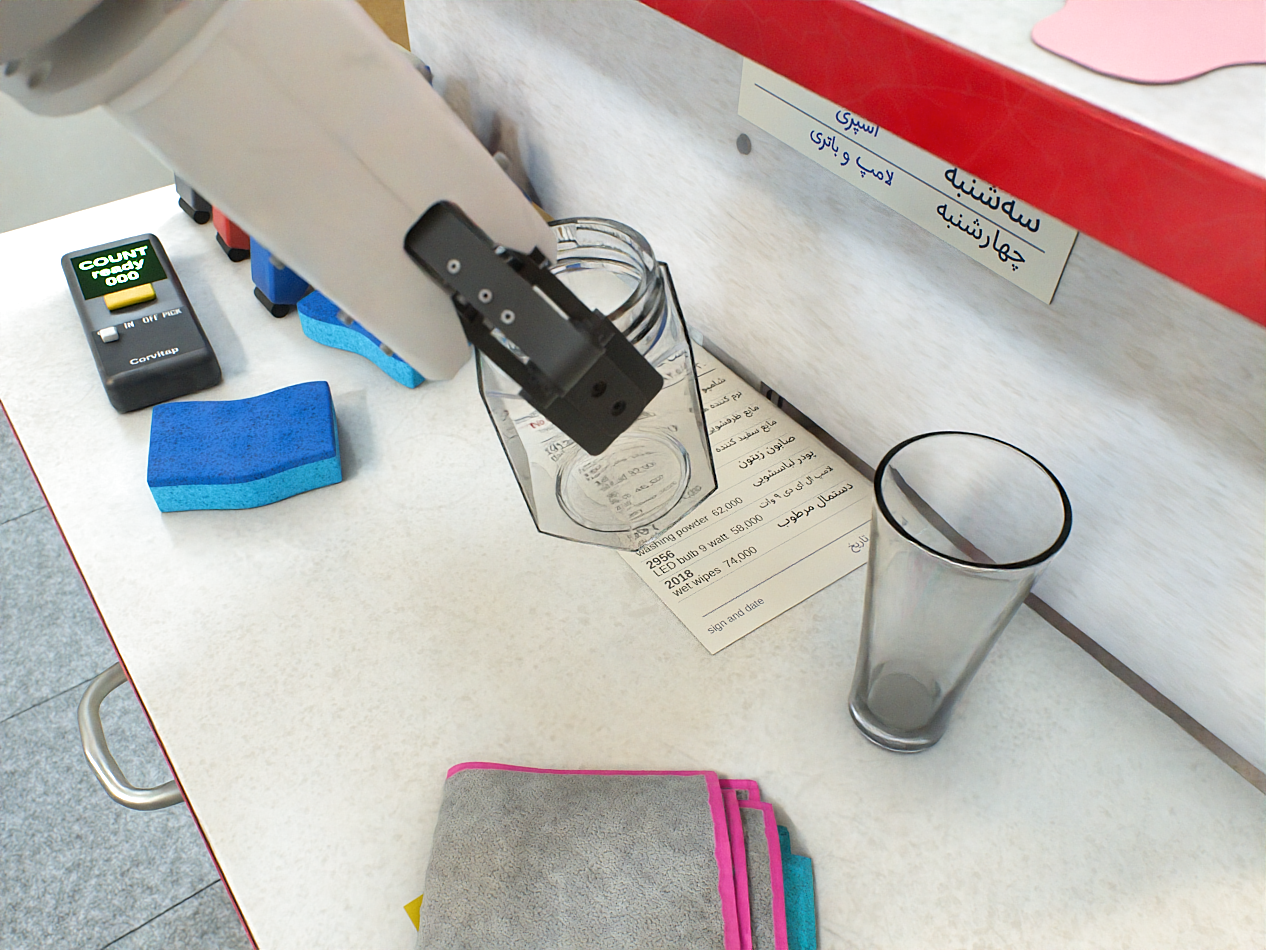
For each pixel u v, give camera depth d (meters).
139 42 0.183
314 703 0.489
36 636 1.612
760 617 0.529
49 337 0.686
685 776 0.457
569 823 0.421
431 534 0.567
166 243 0.769
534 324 0.227
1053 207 0.199
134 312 0.662
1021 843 0.445
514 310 0.227
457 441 0.620
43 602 1.660
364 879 0.430
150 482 0.557
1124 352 0.434
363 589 0.539
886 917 0.422
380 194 0.212
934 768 0.470
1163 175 0.178
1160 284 0.408
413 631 0.520
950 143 0.212
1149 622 0.483
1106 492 0.472
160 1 0.186
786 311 0.608
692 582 0.545
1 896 1.323
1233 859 0.442
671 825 0.422
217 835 0.442
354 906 0.421
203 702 0.489
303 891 0.426
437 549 0.559
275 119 0.193
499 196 0.230
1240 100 0.188
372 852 0.438
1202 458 0.425
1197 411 0.418
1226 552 0.434
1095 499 0.479
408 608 0.530
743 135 0.572
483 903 0.397
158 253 0.712
